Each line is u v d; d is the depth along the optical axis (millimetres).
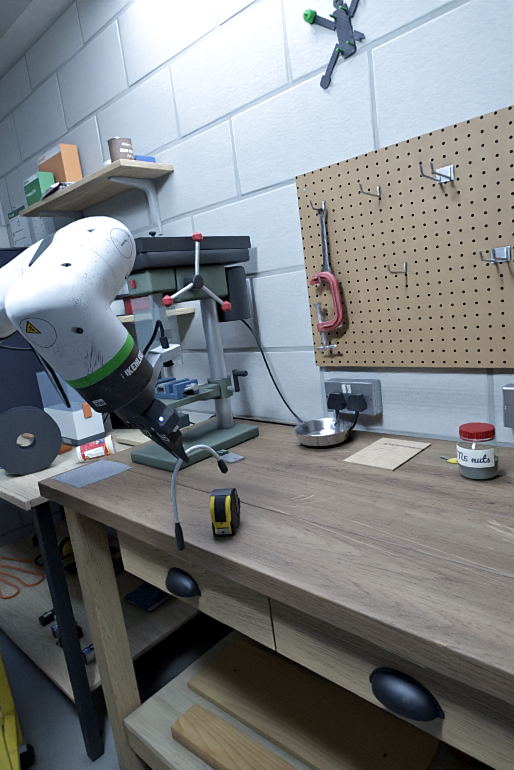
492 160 957
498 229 976
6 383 2008
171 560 969
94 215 1976
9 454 1459
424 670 611
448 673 541
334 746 1176
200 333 1695
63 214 1982
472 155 978
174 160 1594
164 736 1285
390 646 588
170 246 1193
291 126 1270
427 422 1197
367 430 1321
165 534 885
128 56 1630
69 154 1887
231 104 1386
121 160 1462
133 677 1375
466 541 731
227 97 1390
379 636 596
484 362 1051
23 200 2361
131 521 962
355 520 839
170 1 1454
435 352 1120
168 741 1269
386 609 606
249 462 1194
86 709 1438
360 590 649
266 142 1333
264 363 1522
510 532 740
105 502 1063
